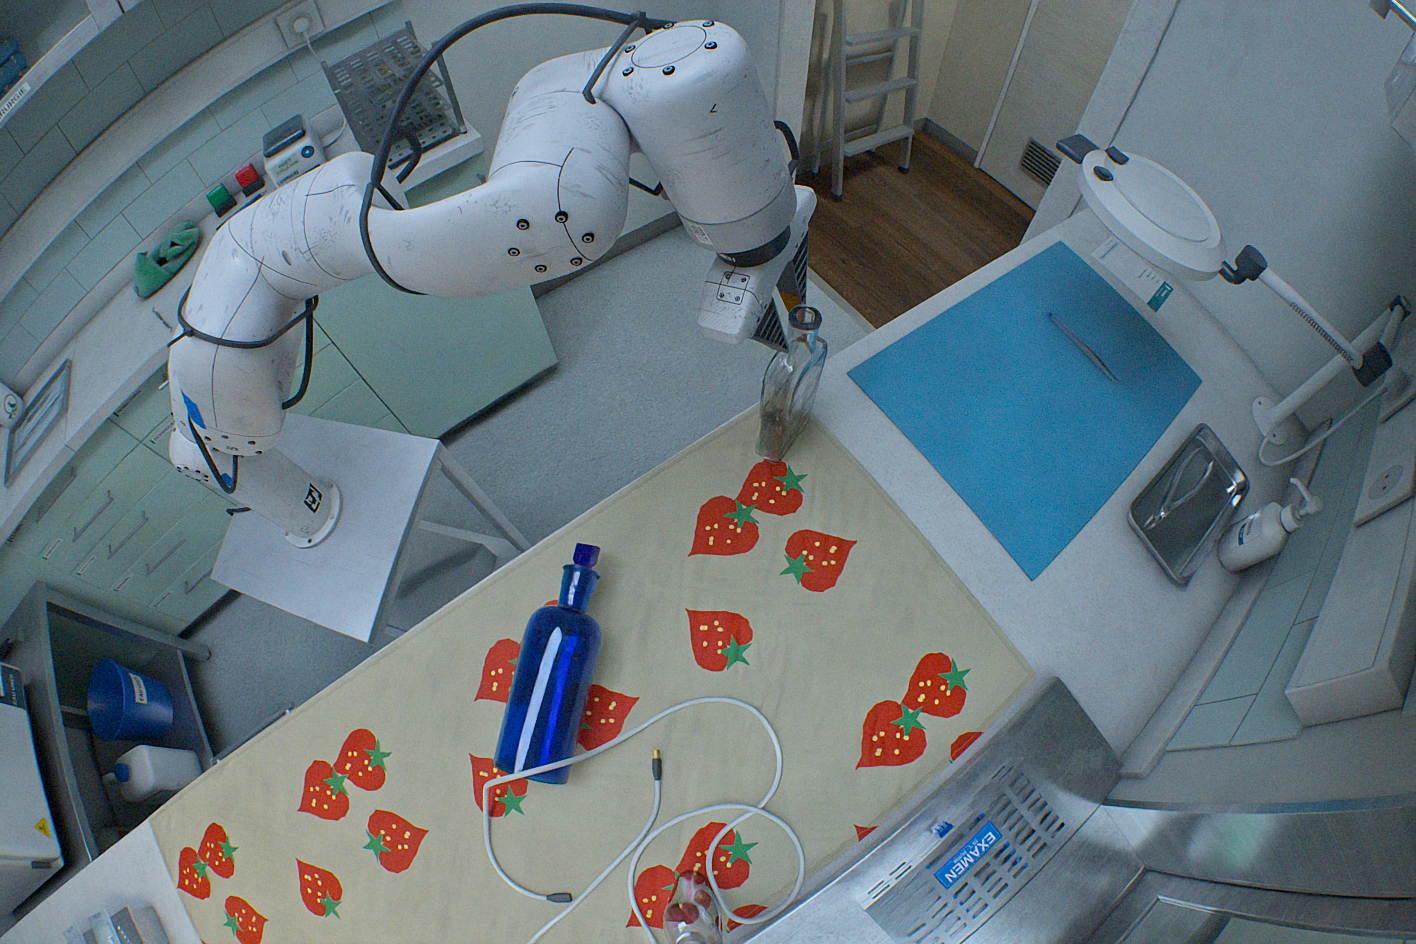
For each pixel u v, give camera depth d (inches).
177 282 32.22
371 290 41.86
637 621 22.93
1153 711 21.03
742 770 20.68
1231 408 27.64
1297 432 27.19
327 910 17.33
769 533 24.42
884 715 21.45
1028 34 62.45
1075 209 36.31
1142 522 24.63
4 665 22.48
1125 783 18.93
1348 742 9.14
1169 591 23.25
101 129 21.72
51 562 30.97
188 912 15.91
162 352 29.95
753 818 19.95
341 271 12.07
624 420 67.17
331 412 48.38
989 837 17.51
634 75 9.33
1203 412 27.41
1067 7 54.04
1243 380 28.59
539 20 42.84
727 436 26.19
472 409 62.25
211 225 34.83
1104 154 19.12
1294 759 10.98
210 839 17.82
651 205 73.67
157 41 20.46
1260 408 27.35
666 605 23.20
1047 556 23.91
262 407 13.34
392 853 18.74
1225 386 28.29
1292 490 24.39
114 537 36.47
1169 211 17.65
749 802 20.19
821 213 81.72
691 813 19.83
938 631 22.74
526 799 20.04
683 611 23.11
